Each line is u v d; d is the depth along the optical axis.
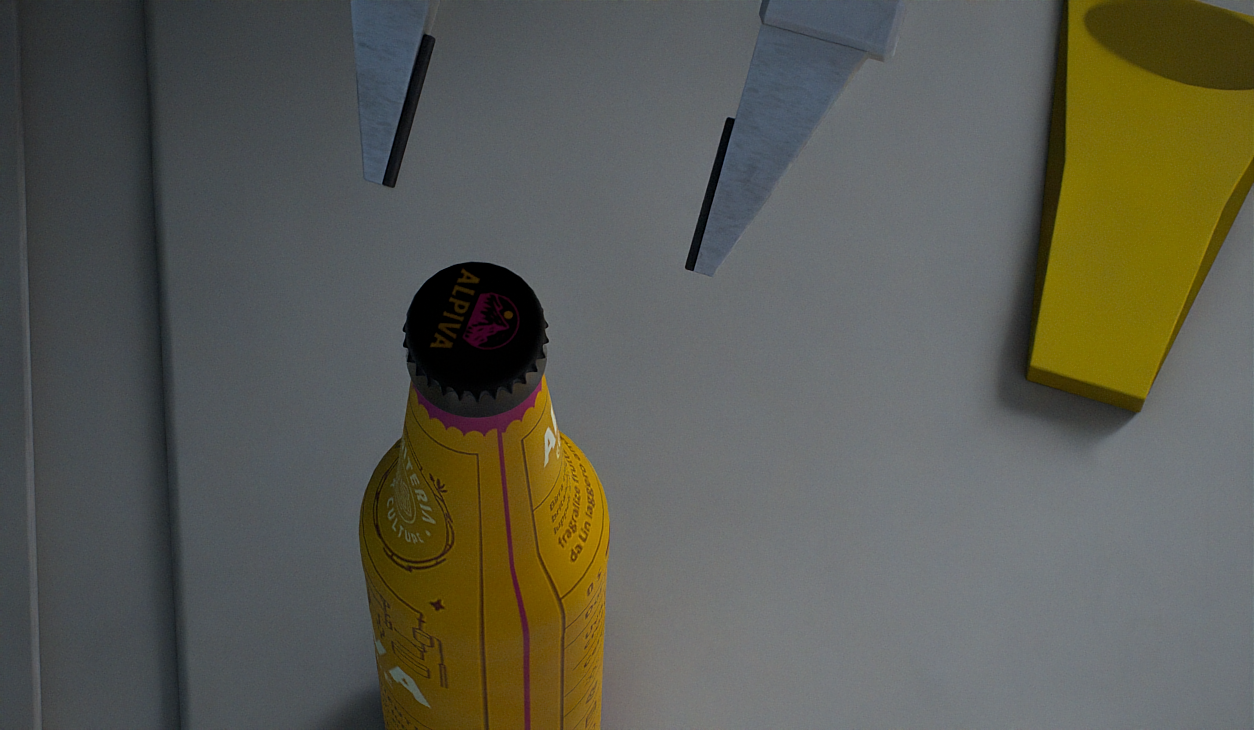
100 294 0.879
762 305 0.876
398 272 0.879
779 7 0.652
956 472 0.855
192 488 0.850
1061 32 0.914
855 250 0.884
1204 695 0.828
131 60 0.912
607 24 0.915
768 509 0.849
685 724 0.823
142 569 0.844
